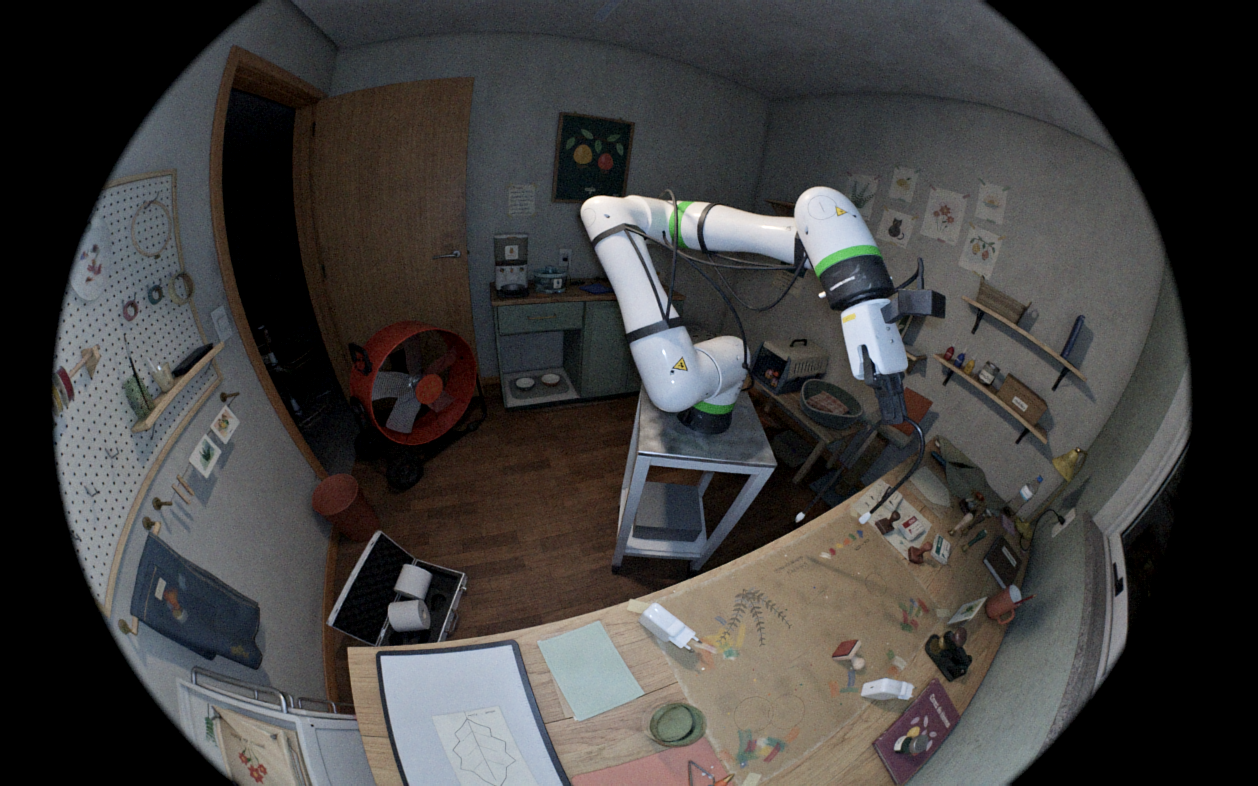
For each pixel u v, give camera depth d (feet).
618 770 0.723
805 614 1.456
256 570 1.572
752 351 7.943
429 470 4.938
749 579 1.678
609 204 1.848
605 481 5.284
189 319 1.087
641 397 3.043
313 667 1.603
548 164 4.738
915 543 1.836
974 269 2.747
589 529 4.467
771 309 7.061
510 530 4.269
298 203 2.978
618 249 1.896
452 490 4.686
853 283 1.078
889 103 2.594
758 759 0.734
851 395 5.367
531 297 5.112
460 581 3.313
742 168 5.897
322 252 3.664
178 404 1.001
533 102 3.801
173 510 0.772
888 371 1.052
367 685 0.825
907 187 3.246
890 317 1.042
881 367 1.040
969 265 2.804
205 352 1.230
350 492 3.671
